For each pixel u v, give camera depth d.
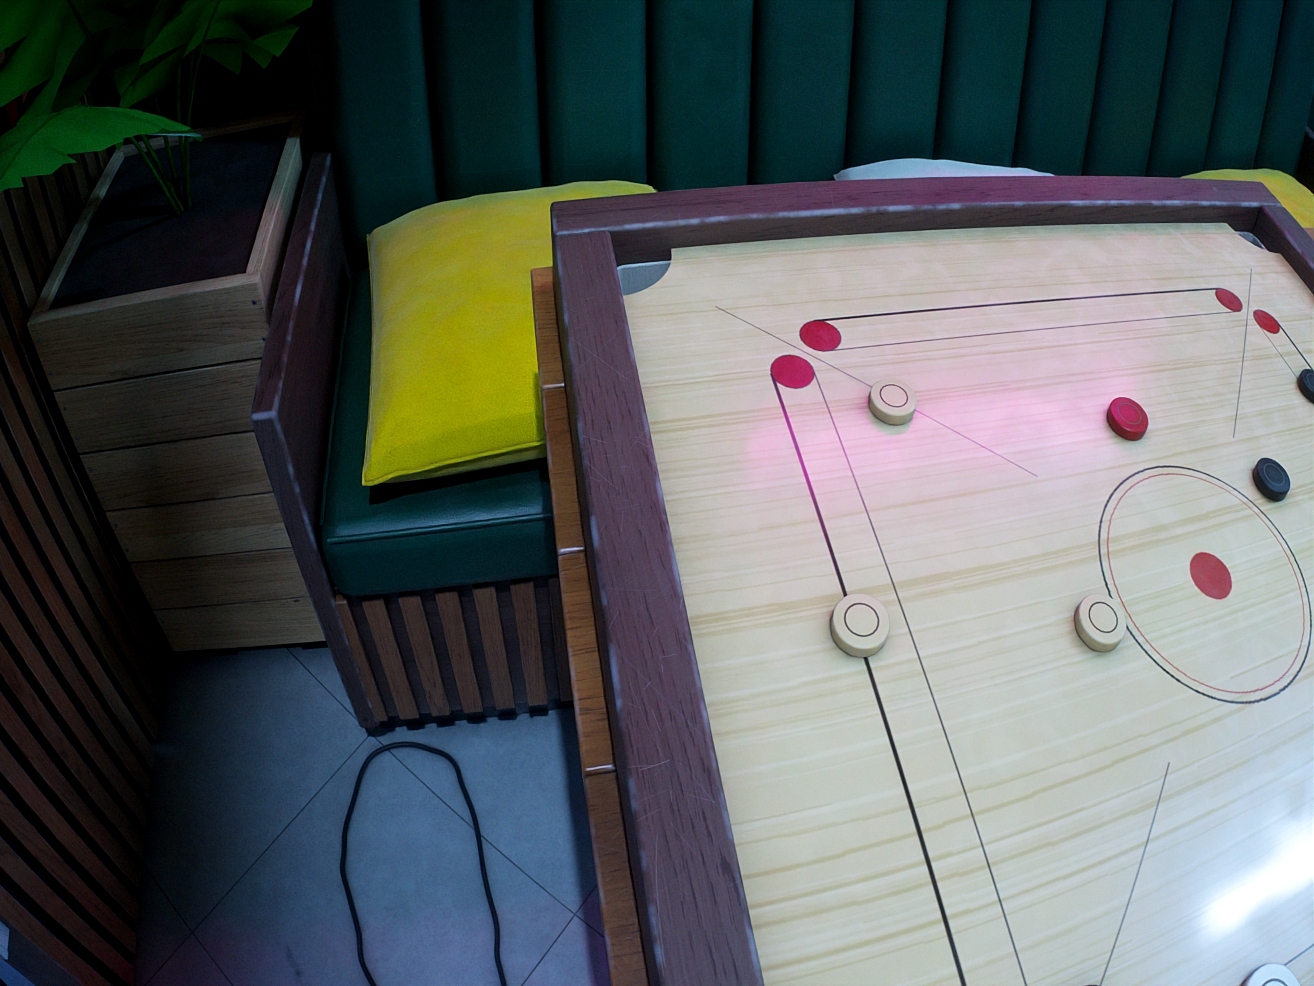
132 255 1.017
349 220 1.238
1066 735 0.416
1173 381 0.599
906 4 1.213
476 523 0.969
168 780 1.189
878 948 0.349
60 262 0.997
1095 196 0.727
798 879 0.372
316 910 1.088
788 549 0.495
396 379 0.948
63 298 0.960
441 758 1.263
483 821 1.201
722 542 0.498
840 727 0.423
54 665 0.944
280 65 1.213
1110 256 0.702
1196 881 0.355
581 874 1.157
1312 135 1.444
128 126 0.672
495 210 1.122
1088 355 0.614
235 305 0.972
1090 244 0.712
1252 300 0.676
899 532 0.504
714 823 0.370
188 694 1.293
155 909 1.048
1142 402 0.582
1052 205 0.715
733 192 0.695
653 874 0.354
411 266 1.059
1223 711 0.418
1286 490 0.516
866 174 1.271
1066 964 0.337
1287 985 0.304
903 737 0.419
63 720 0.940
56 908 0.813
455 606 1.065
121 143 0.871
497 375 0.947
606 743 0.471
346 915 1.089
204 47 0.960
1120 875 0.363
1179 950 0.333
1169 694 0.428
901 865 0.375
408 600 1.045
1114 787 0.394
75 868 0.903
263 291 0.985
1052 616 0.465
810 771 0.408
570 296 0.604
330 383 1.113
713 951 0.331
